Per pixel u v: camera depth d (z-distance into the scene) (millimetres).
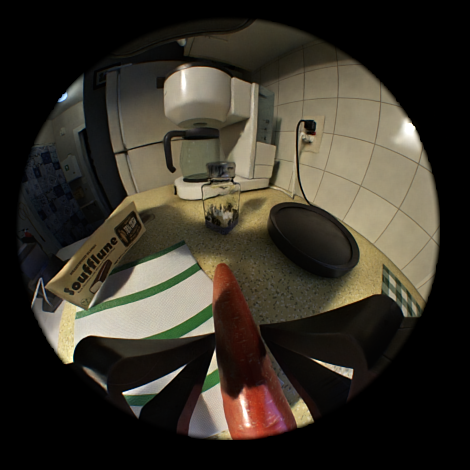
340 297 75
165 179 416
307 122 163
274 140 318
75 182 791
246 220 196
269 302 87
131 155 285
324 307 73
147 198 300
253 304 87
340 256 104
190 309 81
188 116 155
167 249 137
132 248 135
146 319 66
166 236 159
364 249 125
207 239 157
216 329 53
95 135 324
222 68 82
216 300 68
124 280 92
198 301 88
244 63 145
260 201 266
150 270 109
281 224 161
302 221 170
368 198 128
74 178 707
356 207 161
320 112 138
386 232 97
